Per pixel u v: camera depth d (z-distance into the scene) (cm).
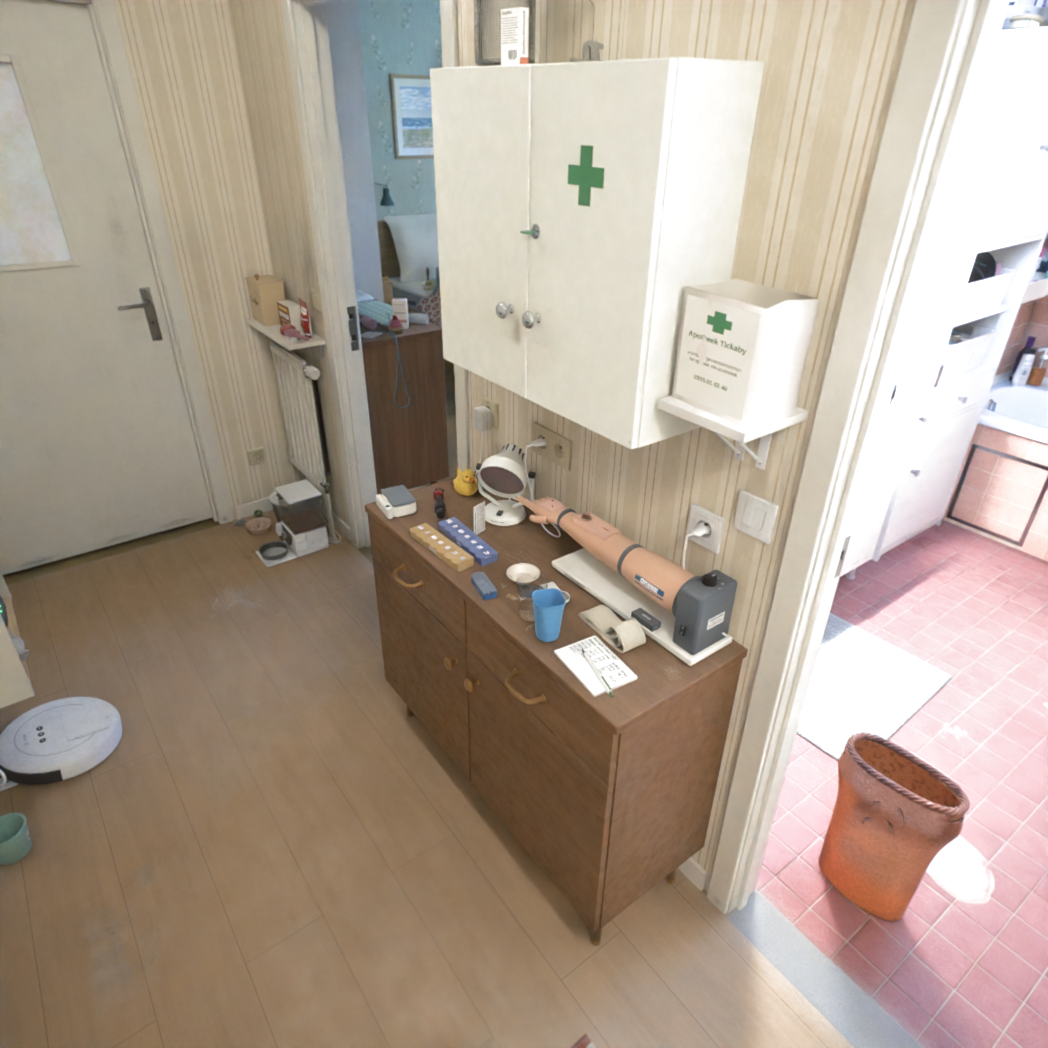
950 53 93.5
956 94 96.5
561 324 137.0
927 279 276.7
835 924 183.2
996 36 97.2
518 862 196.0
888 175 102.1
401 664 217.9
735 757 165.0
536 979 170.5
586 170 120.2
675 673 144.4
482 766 189.4
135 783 217.5
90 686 252.7
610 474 171.3
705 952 176.4
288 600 296.8
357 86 344.2
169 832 203.2
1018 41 236.1
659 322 122.1
